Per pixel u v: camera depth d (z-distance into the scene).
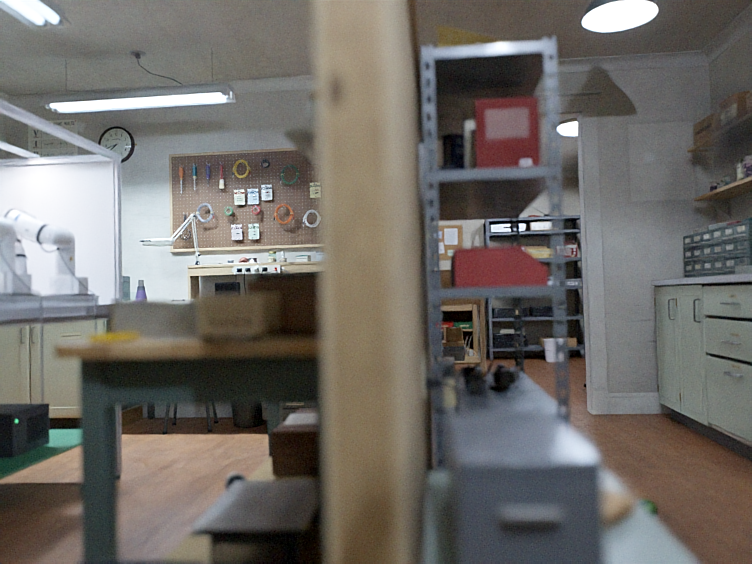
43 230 2.623
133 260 4.689
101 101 3.978
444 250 8.518
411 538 0.979
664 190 4.302
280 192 4.563
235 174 4.558
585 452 0.862
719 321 3.163
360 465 0.821
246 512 1.529
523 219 7.967
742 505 2.415
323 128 0.838
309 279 1.421
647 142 4.321
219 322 1.278
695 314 3.461
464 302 5.599
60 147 4.771
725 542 2.069
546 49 1.795
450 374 2.295
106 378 1.343
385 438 0.818
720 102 0.349
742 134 0.334
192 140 4.663
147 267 4.676
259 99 4.617
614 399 4.287
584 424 3.981
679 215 4.287
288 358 1.302
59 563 2.047
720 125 0.349
